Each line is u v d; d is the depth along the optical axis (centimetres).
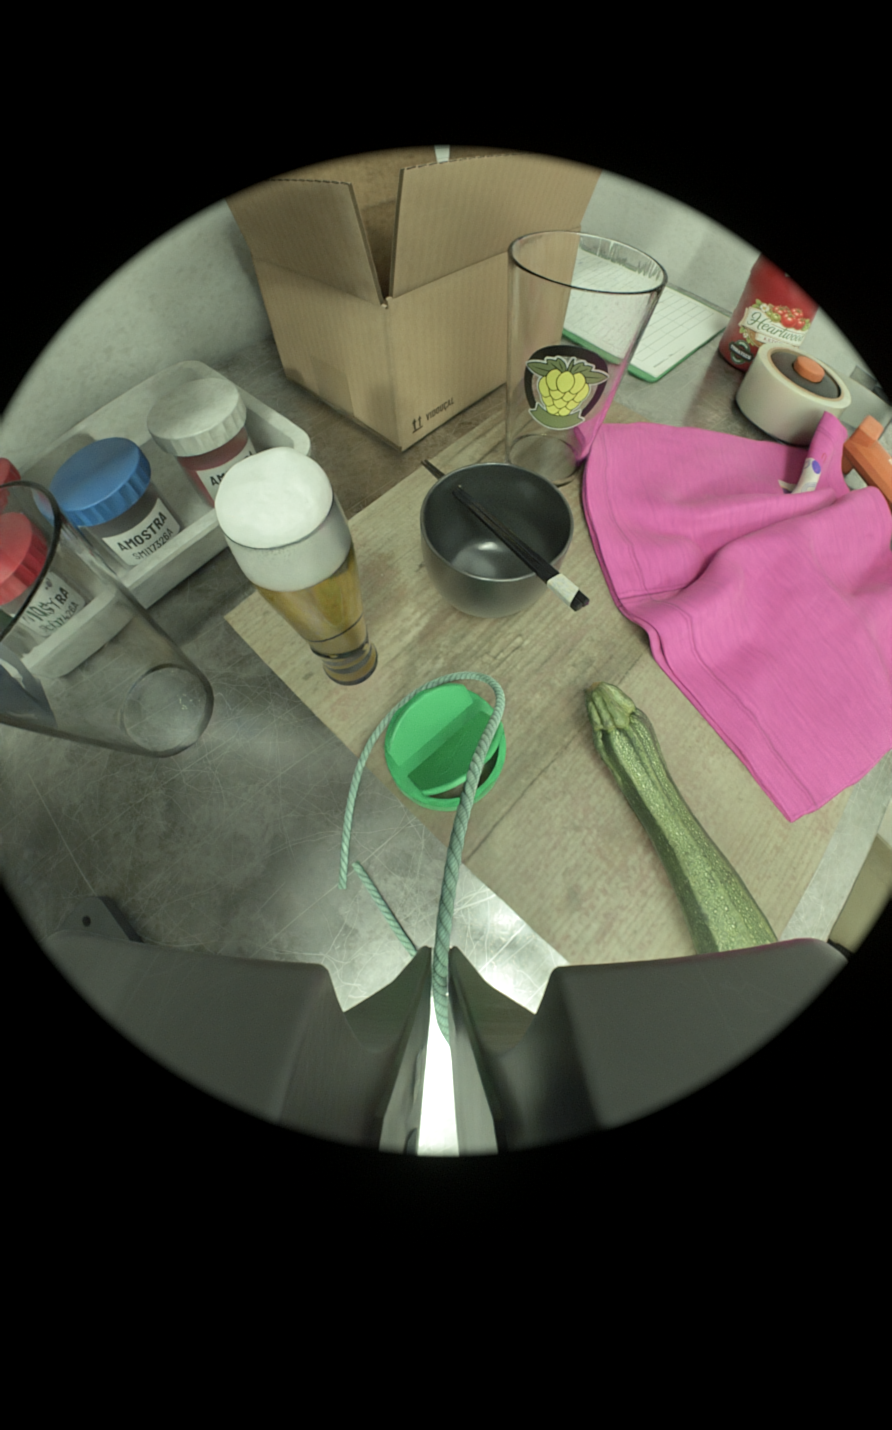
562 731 25.3
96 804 23.2
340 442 35.5
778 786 23.4
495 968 20.3
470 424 36.6
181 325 36.7
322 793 23.8
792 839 22.6
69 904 20.7
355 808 23.5
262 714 25.7
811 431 34.6
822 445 30.6
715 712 25.3
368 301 25.1
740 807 23.4
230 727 25.3
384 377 29.5
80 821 22.7
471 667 26.9
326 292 26.9
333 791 23.9
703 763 24.5
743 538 28.3
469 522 28.5
